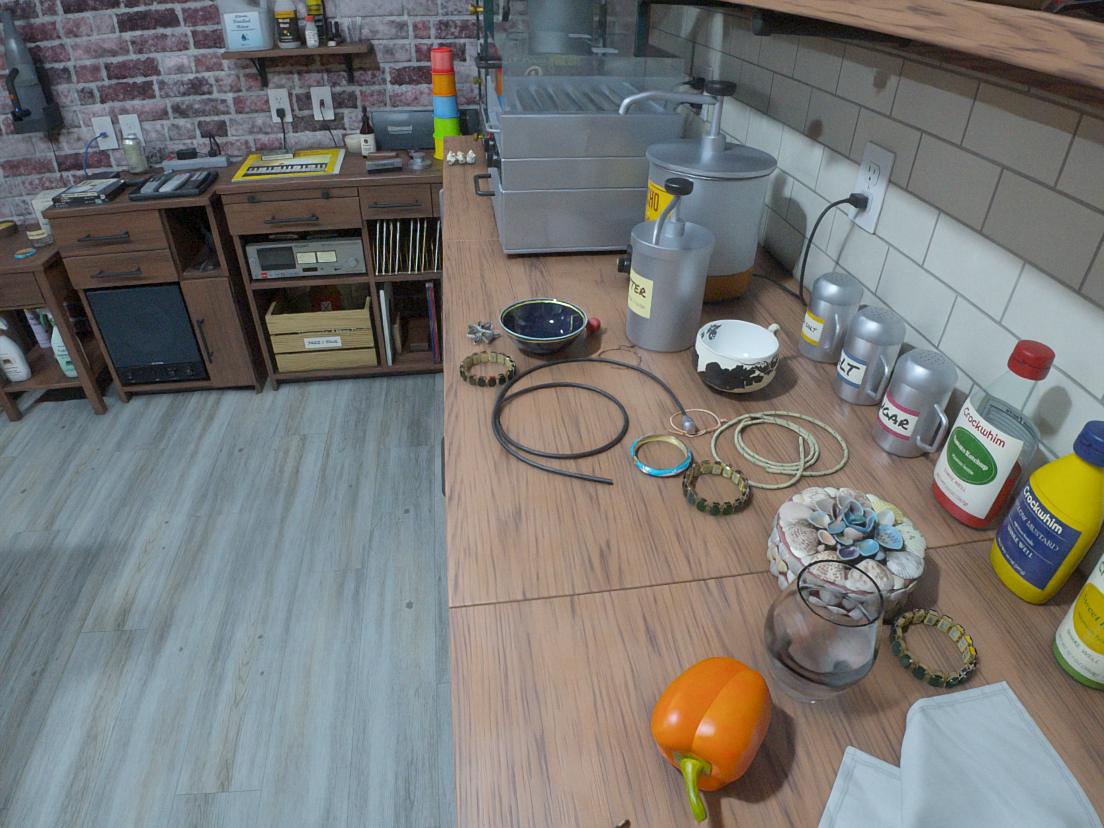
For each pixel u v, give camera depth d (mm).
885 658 525
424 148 2294
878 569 530
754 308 1037
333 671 1490
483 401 807
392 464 2097
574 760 453
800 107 1061
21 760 1245
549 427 769
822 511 583
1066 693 493
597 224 1145
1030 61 360
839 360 832
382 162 2018
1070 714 478
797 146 1085
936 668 516
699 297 883
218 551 1769
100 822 1166
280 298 2399
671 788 438
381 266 2265
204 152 2257
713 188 918
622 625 549
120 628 1543
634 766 450
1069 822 401
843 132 947
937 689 500
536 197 1099
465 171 1610
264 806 1229
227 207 1975
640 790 436
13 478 1963
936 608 566
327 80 2199
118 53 2011
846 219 964
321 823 1212
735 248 980
